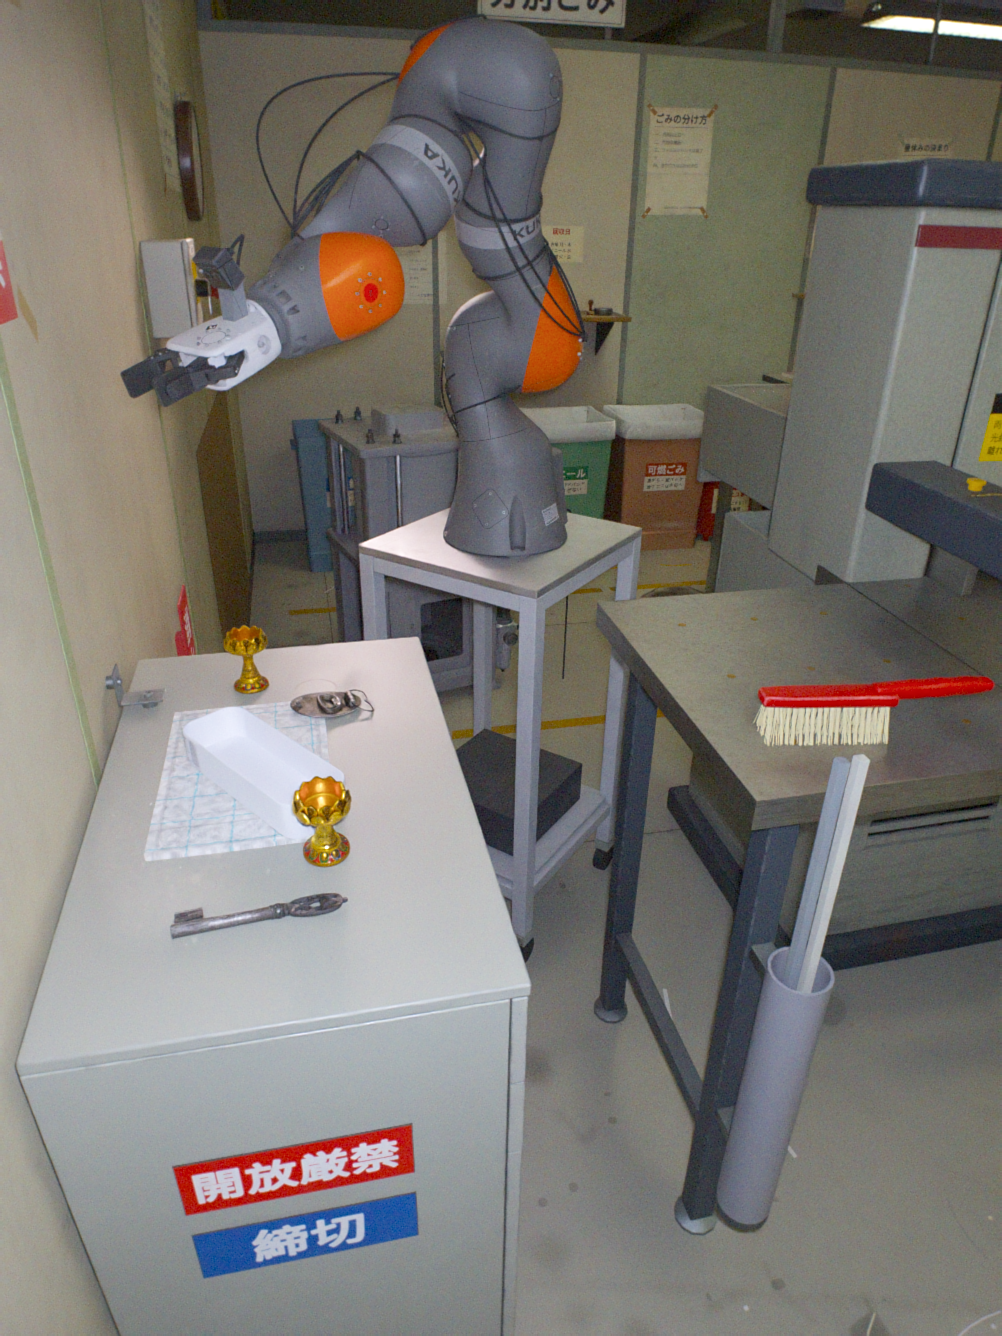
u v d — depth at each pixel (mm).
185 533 1874
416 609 2724
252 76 3380
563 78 3617
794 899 1832
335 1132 741
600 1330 1259
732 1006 1160
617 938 1648
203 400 2457
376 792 941
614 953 1680
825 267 1476
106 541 1136
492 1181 822
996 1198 1436
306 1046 686
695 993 1824
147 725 1055
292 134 3500
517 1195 845
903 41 7459
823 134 3938
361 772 974
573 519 1818
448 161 1129
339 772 891
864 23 5871
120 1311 793
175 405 1886
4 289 797
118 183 1420
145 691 1103
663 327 4187
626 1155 1503
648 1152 1508
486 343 1481
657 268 4055
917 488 1304
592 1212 1414
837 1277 1325
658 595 3730
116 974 710
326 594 3686
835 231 1439
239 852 849
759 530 2012
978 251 1283
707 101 3774
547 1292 1304
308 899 786
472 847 862
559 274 1430
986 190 1228
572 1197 1436
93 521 1076
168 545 1635
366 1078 718
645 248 4003
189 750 955
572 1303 1291
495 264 1370
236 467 3465
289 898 794
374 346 3942
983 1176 1470
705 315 4204
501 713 2835
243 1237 777
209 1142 713
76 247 1099
